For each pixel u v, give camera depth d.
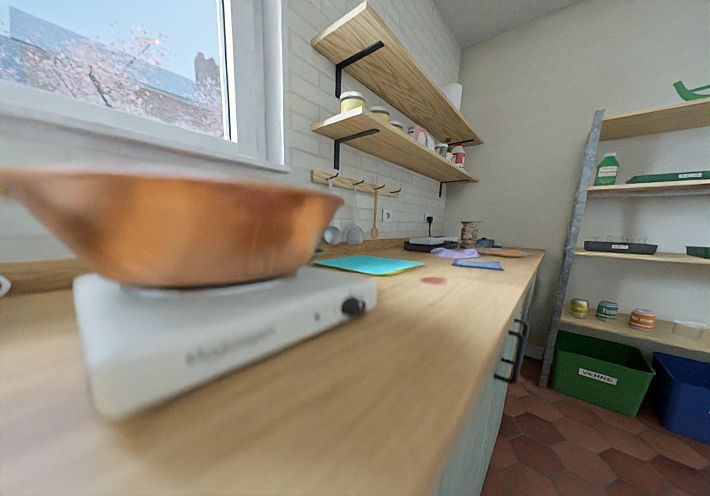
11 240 0.378
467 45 1.527
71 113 0.447
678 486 0.768
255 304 0.215
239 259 0.224
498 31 1.412
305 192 0.220
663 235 1.130
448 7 1.264
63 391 0.172
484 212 1.597
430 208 1.570
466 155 1.625
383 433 0.143
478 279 0.567
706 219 1.050
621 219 1.209
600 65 1.192
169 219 0.180
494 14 1.300
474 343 0.256
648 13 1.082
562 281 1.124
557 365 1.179
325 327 0.257
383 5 0.944
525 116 1.401
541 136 1.367
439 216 1.708
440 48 1.351
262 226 0.216
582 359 1.112
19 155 0.372
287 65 0.680
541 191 1.396
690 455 0.874
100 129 0.405
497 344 0.272
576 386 1.144
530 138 1.399
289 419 0.152
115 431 0.141
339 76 0.820
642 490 0.753
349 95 0.708
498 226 1.555
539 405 1.105
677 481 0.783
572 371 1.143
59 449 0.129
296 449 0.132
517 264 0.811
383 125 0.719
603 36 1.175
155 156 0.493
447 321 0.313
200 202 0.179
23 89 0.405
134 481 0.114
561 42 1.270
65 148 0.404
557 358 1.175
